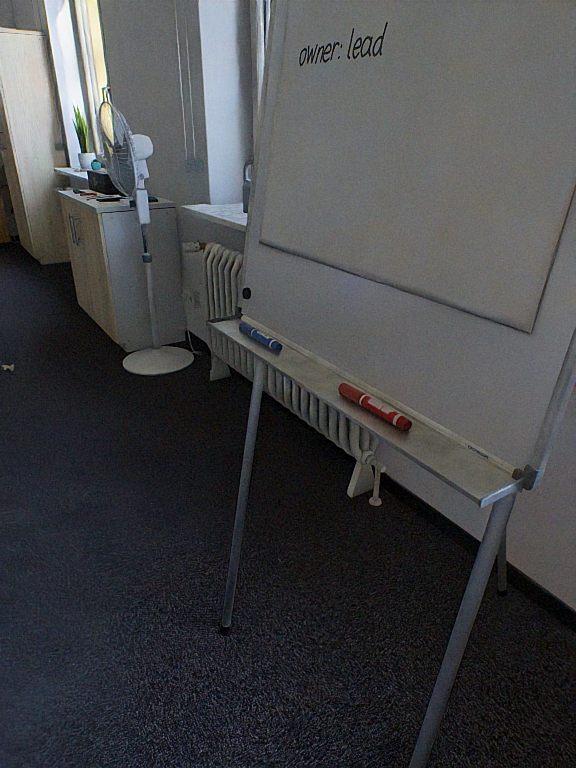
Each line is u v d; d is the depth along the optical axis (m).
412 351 0.726
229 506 1.856
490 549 0.686
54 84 4.621
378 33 0.727
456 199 0.643
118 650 1.347
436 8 0.646
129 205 2.818
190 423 2.371
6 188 5.841
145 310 3.075
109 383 2.737
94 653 1.339
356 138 0.778
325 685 1.264
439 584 1.542
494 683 1.269
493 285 0.611
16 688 1.256
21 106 4.520
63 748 1.135
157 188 3.161
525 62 0.559
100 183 3.251
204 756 1.121
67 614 1.446
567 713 1.204
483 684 1.266
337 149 0.815
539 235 0.561
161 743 1.145
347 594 1.509
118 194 3.252
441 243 0.667
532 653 1.341
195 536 1.720
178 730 1.169
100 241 2.829
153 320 2.864
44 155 4.738
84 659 1.324
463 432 0.666
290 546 1.680
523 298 0.582
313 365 0.891
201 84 2.412
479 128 0.610
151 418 2.411
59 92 4.561
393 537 1.717
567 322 0.548
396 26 0.700
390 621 1.427
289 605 1.474
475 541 1.620
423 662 1.318
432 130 0.665
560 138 0.536
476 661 1.321
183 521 1.785
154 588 1.527
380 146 0.740
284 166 0.933
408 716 1.198
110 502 1.875
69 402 2.549
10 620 1.428
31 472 2.036
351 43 0.772
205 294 2.567
